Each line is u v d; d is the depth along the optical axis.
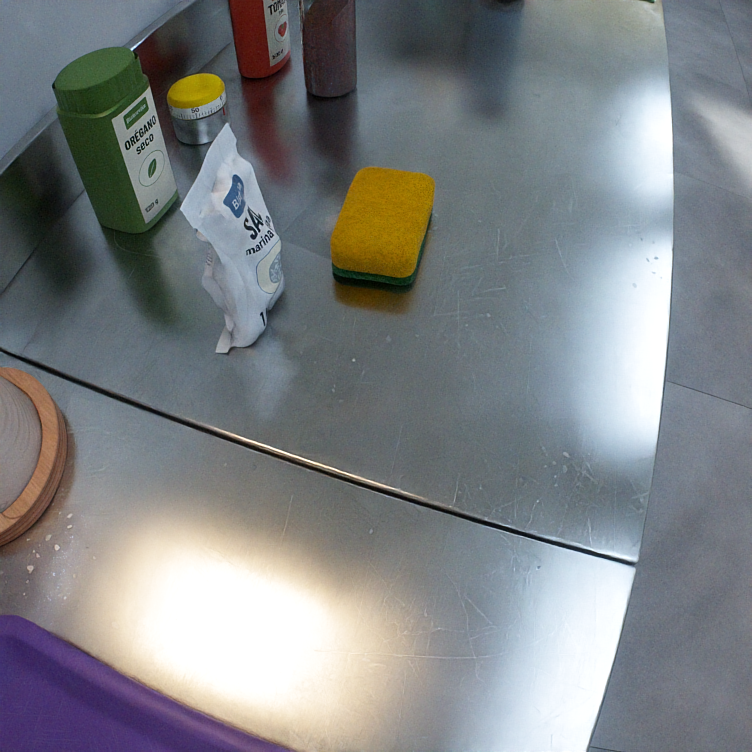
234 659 0.362
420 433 0.448
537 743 0.330
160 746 0.317
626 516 0.410
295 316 0.504
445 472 0.432
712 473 1.351
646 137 0.644
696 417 1.433
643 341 0.490
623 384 0.468
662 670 1.111
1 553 0.393
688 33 2.623
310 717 0.343
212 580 0.390
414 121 0.646
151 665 0.357
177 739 0.314
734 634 1.136
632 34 0.799
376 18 0.792
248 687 0.353
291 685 0.354
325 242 0.547
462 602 0.383
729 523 1.280
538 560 0.396
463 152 0.616
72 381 0.474
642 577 1.227
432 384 0.469
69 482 0.426
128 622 0.372
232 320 0.485
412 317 0.502
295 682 0.355
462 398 0.463
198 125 0.608
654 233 0.558
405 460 0.437
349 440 0.445
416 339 0.491
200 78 0.600
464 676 0.356
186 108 0.588
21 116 0.499
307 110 0.660
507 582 0.389
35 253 0.553
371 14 0.800
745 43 2.653
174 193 0.576
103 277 0.532
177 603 0.381
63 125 0.464
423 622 0.376
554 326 0.497
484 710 0.344
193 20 0.662
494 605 0.381
